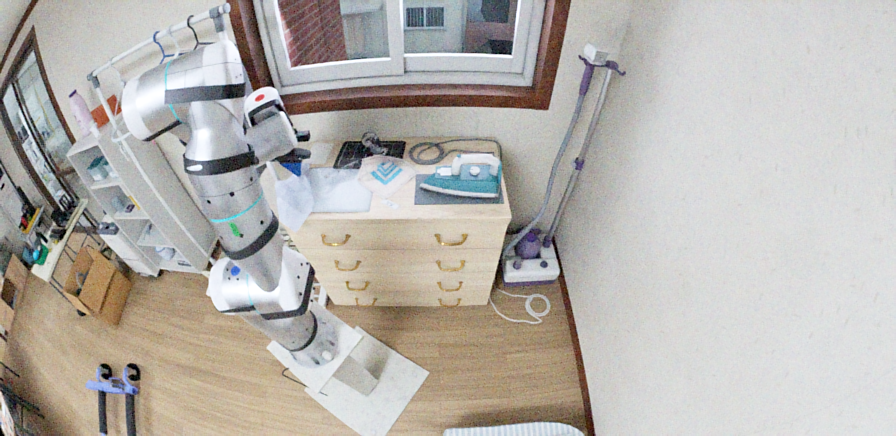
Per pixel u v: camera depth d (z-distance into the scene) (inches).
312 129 48.22
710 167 24.66
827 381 8.18
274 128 25.19
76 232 65.96
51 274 30.54
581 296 56.94
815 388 9.13
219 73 11.18
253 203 15.70
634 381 35.84
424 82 47.11
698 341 24.99
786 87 13.64
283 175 55.49
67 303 45.31
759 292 17.83
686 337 27.06
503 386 53.35
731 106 20.61
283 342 24.47
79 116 26.02
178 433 36.65
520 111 48.00
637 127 37.67
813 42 9.38
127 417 30.65
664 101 31.06
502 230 43.10
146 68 32.07
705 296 25.00
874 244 6.40
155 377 43.46
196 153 12.24
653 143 34.40
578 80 43.51
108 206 41.24
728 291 21.78
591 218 53.53
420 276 52.02
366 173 44.01
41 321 34.01
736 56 18.43
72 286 38.58
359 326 60.30
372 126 48.90
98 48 24.12
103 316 43.34
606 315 46.57
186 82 10.43
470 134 51.24
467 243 45.11
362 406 49.03
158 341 49.71
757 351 16.71
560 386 53.06
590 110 47.73
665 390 28.75
